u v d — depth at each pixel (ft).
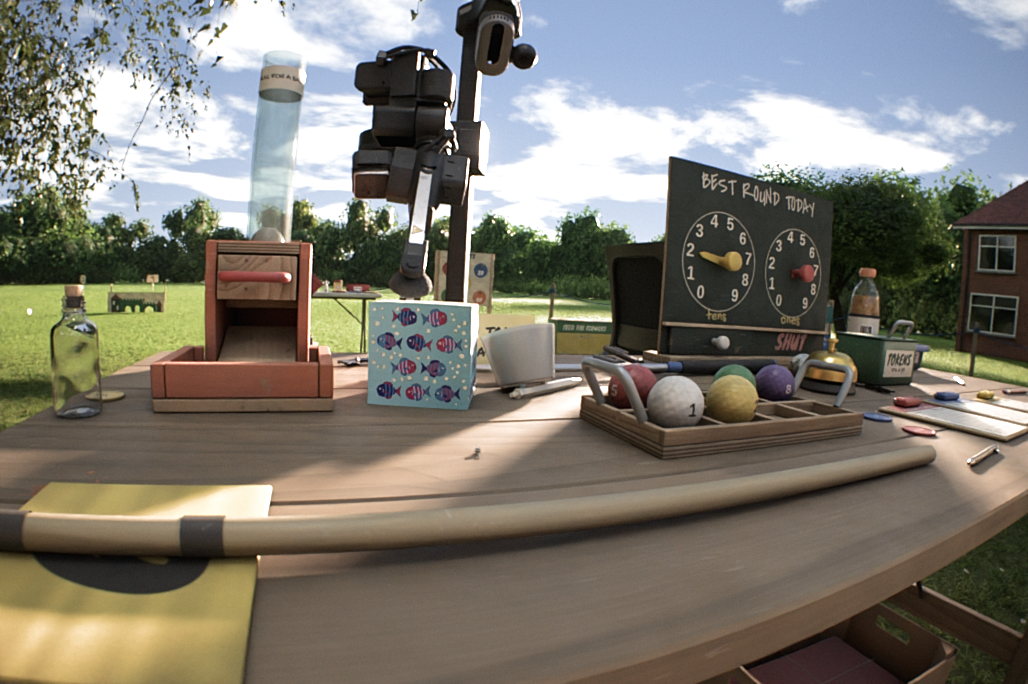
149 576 0.498
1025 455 1.178
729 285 3.039
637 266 5.496
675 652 0.494
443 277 19.928
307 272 1.678
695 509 0.805
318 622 0.497
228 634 0.433
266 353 1.709
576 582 0.622
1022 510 0.898
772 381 1.587
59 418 1.052
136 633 0.400
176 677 0.359
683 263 2.886
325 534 0.600
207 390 1.247
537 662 0.467
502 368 1.766
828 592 0.590
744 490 0.843
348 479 0.913
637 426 1.232
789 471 0.911
